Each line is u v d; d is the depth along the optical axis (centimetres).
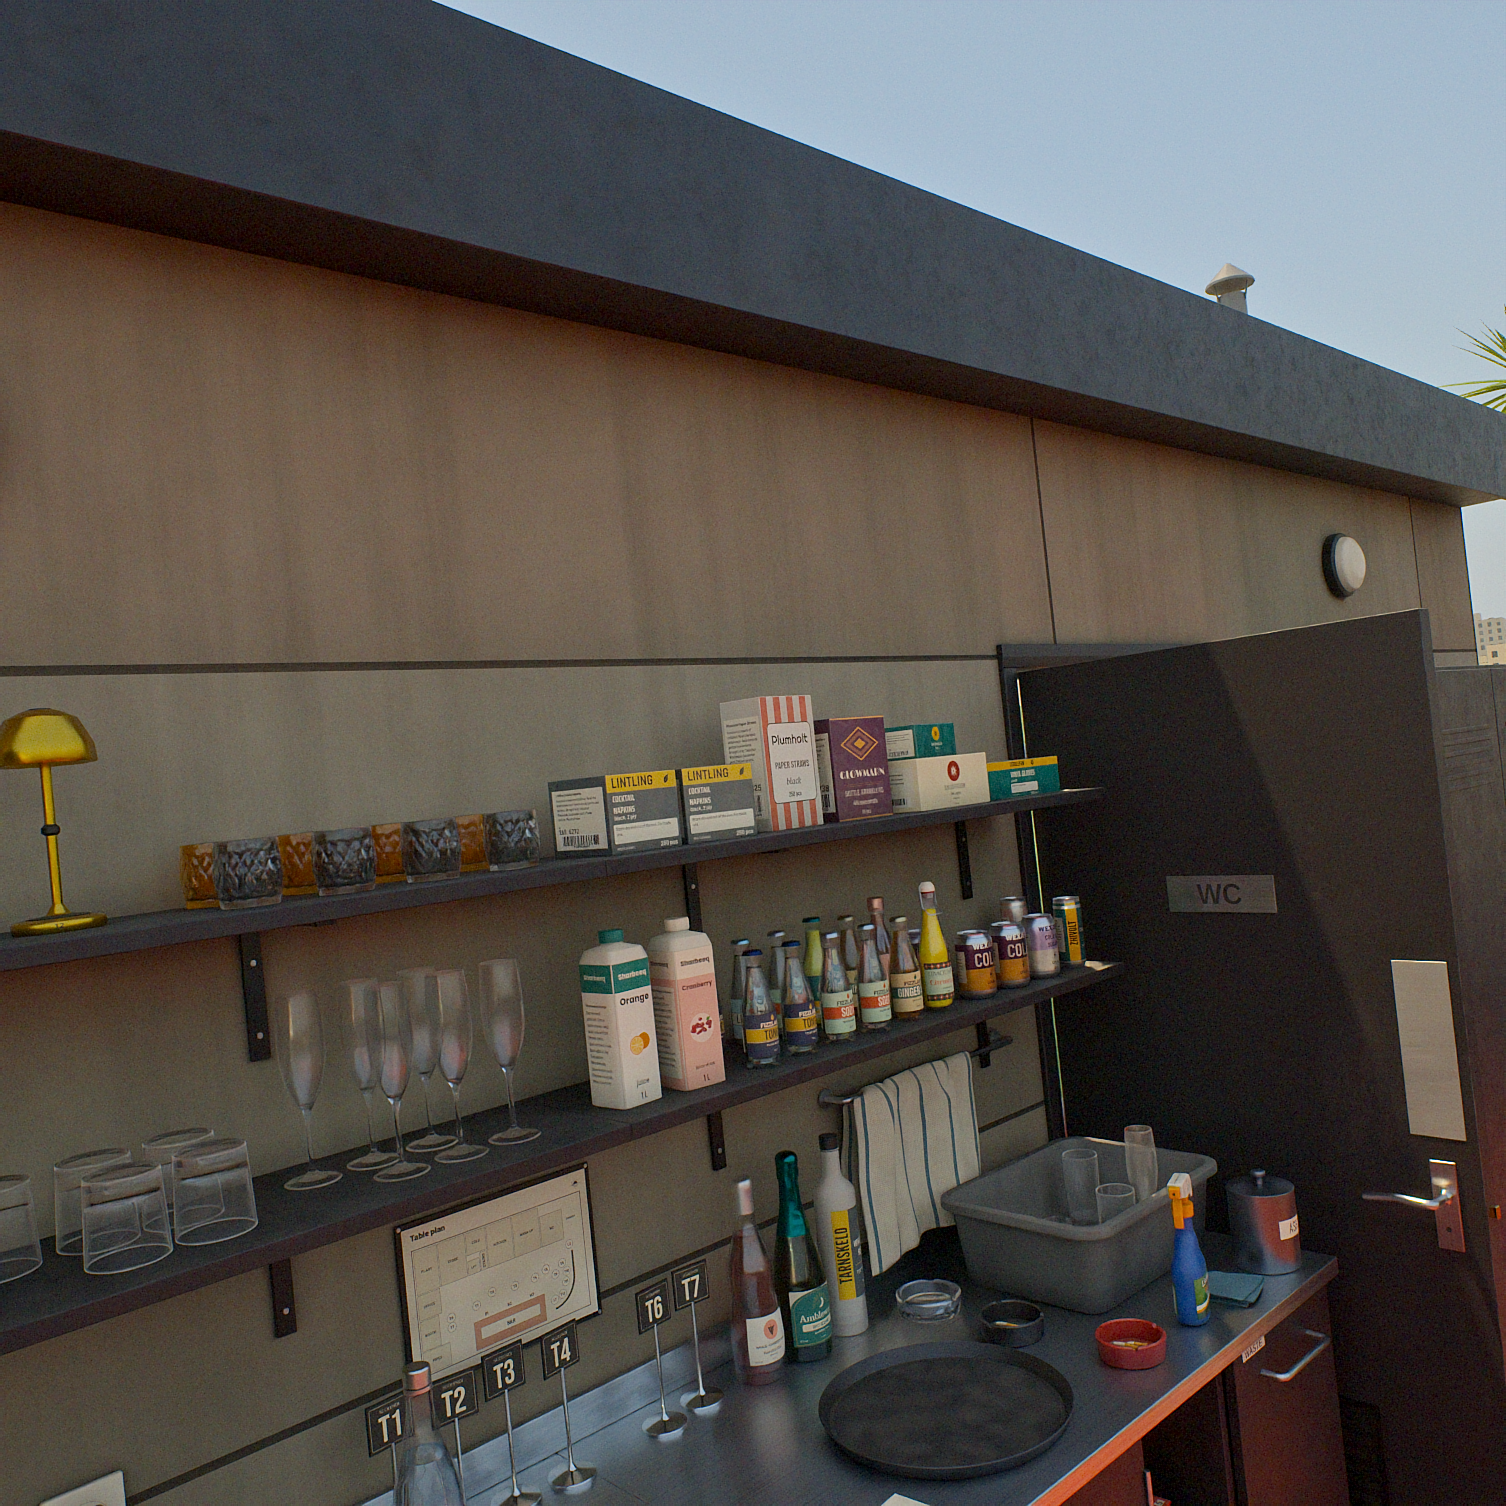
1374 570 420.3
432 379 183.9
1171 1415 203.5
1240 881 240.7
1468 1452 216.8
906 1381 191.0
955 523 266.4
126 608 152.7
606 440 204.8
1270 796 235.5
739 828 189.5
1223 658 240.7
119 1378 145.2
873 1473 167.8
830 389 243.0
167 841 153.7
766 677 224.9
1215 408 309.8
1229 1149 246.2
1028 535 284.4
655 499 210.8
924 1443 173.1
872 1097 224.2
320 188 153.6
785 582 230.2
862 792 211.3
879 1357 196.7
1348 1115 228.5
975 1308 214.8
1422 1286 220.7
